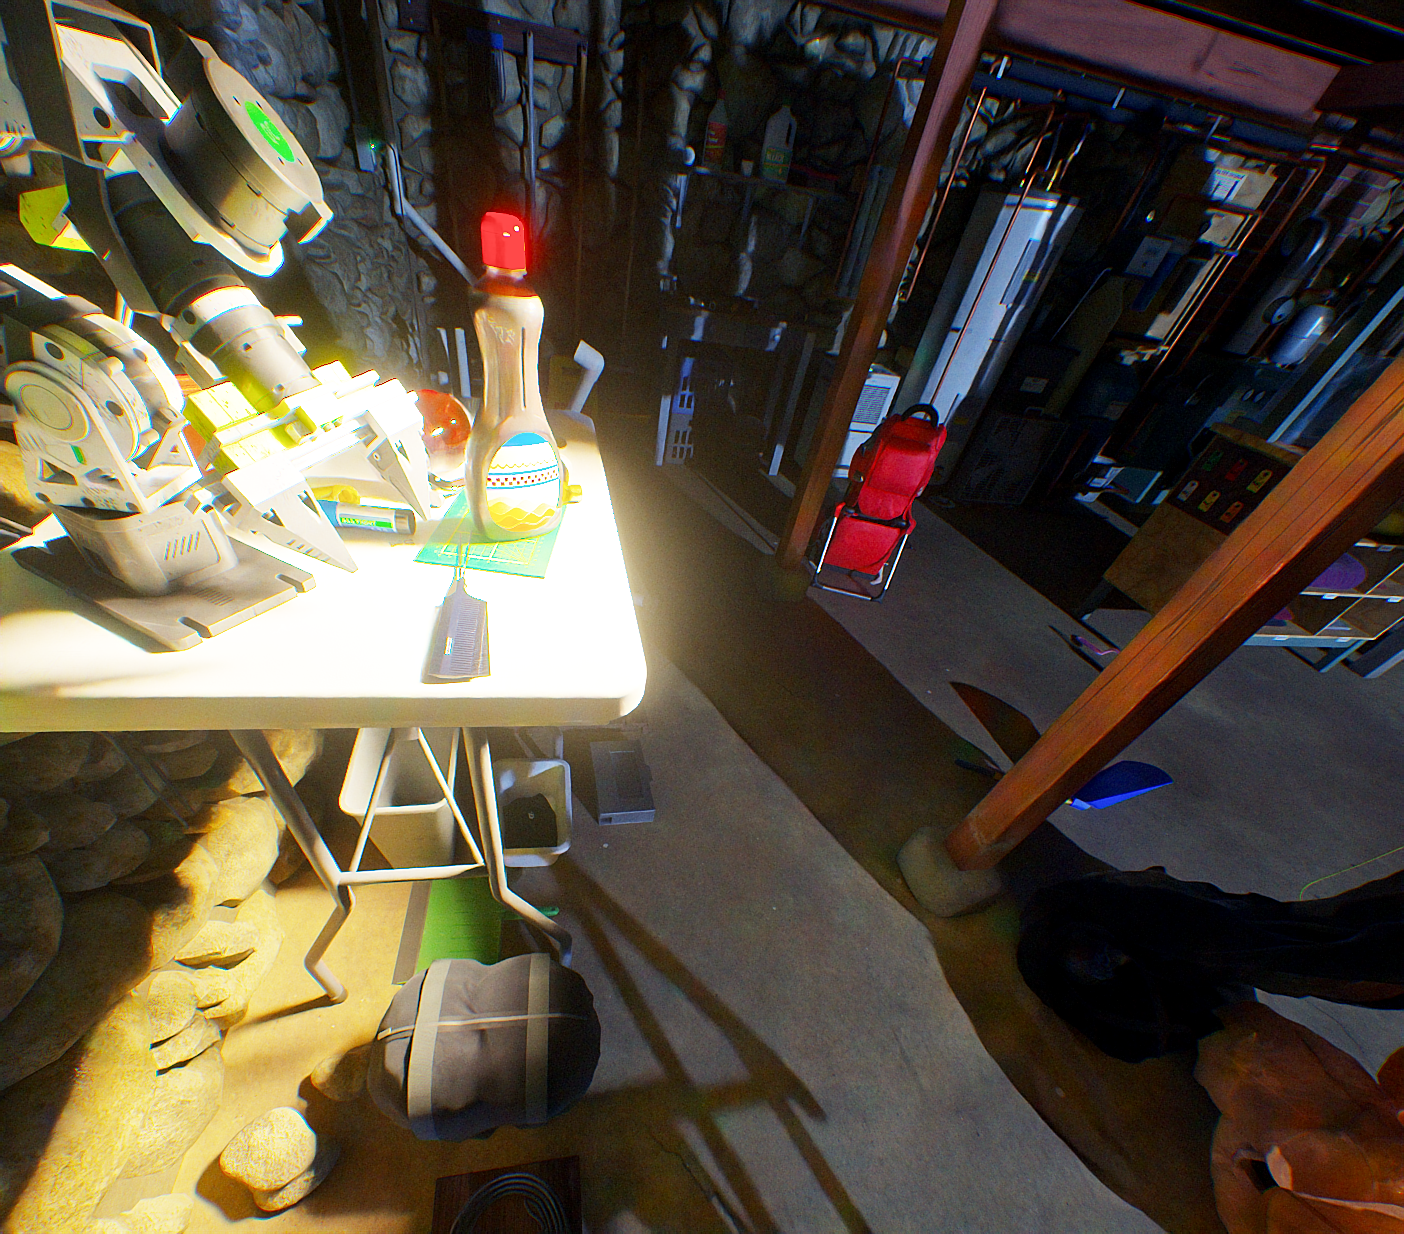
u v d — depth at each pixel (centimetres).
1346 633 243.2
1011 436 340.0
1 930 62.1
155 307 32.4
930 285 324.5
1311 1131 96.8
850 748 178.6
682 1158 97.5
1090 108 268.0
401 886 125.7
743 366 344.7
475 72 235.3
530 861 130.3
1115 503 401.4
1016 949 135.5
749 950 126.1
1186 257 327.0
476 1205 86.8
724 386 311.9
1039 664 230.7
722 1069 108.3
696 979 119.9
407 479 43.5
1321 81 282.1
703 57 247.2
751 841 147.6
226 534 52.2
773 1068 109.6
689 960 122.6
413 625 48.0
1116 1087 115.8
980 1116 108.6
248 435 34.4
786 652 212.0
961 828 134.0
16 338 33.3
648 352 328.0
